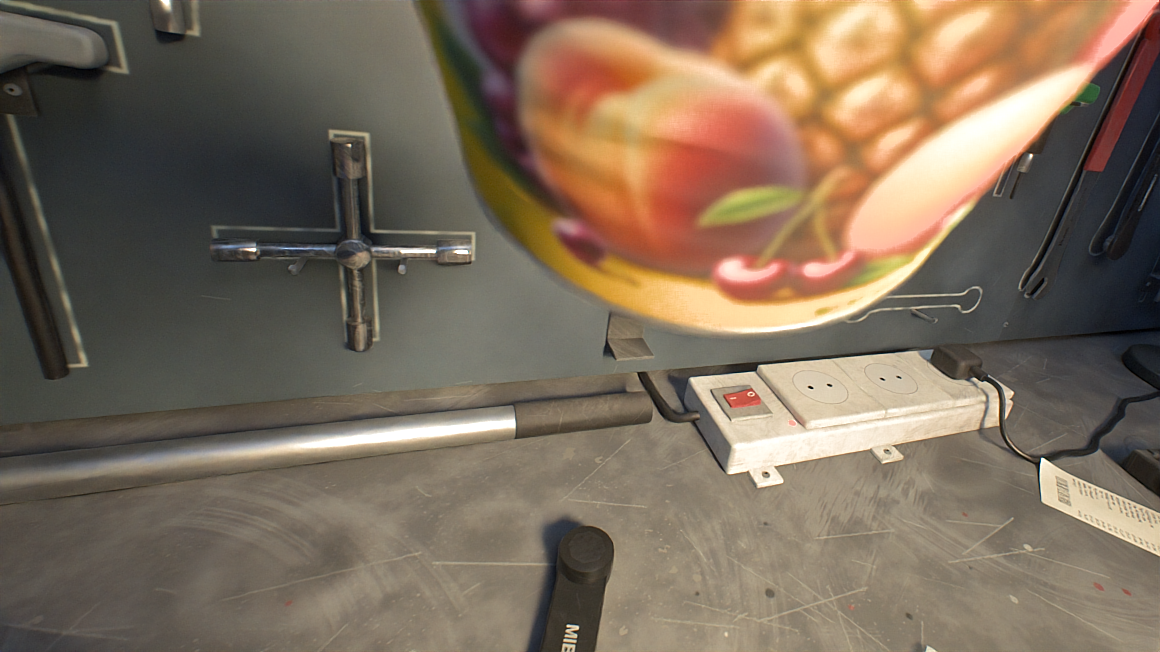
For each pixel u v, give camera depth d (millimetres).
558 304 446
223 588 282
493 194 62
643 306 62
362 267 361
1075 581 377
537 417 408
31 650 246
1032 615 346
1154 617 361
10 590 267
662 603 311
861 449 466
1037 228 641
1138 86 588
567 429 420
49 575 276
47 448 343
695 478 408
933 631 323
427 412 425
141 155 310
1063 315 741
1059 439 537
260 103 320
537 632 285
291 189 343
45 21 267
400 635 274
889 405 472
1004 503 437
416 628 278
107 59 283
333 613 278
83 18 281
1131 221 668
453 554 318
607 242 53
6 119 285
